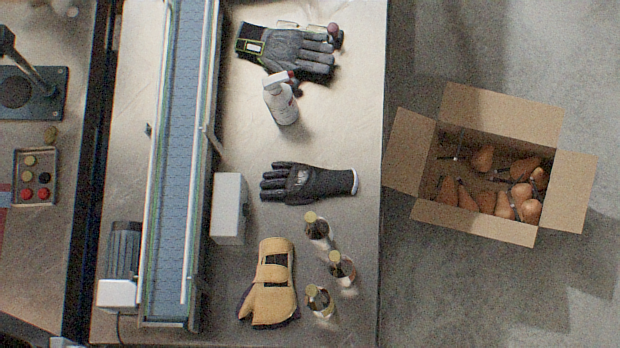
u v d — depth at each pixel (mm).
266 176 3030
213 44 3008
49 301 2962
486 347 3771
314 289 2735
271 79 2862
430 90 4008
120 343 2907
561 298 3812
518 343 3774
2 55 2735
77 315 3578
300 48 3090
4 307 2958
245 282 2972
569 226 3635
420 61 4036
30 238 3006
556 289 3820
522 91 4004
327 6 3173
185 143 2936
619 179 3918
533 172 3832
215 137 2978
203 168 2919
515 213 3856
